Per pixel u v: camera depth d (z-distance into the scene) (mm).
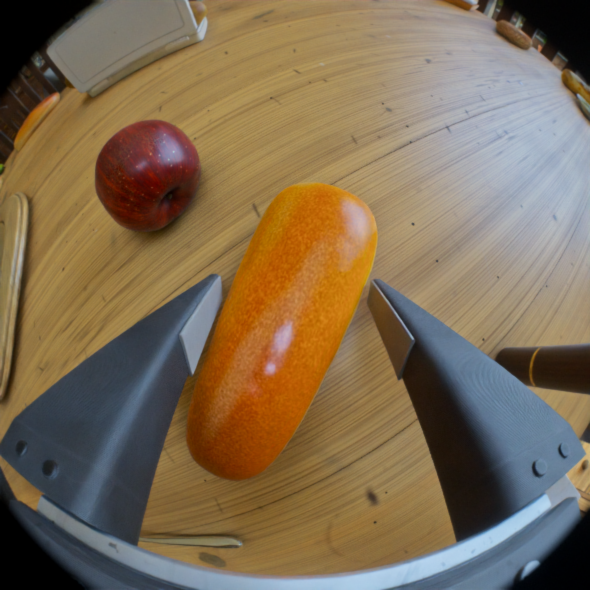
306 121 162
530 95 159
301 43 187
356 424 127
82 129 204
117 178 98
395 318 88
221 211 154
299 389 100
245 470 96
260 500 123
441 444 51
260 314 100
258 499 123
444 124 154
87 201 173
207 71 189
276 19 209
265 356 97
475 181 144
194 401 104
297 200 115
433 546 103
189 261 150
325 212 111
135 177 100
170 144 106
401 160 150
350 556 109
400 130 155
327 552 111
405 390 128
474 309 131
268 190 153
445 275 136
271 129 163
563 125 148
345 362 133
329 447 126
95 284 156
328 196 115
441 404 55
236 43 199
